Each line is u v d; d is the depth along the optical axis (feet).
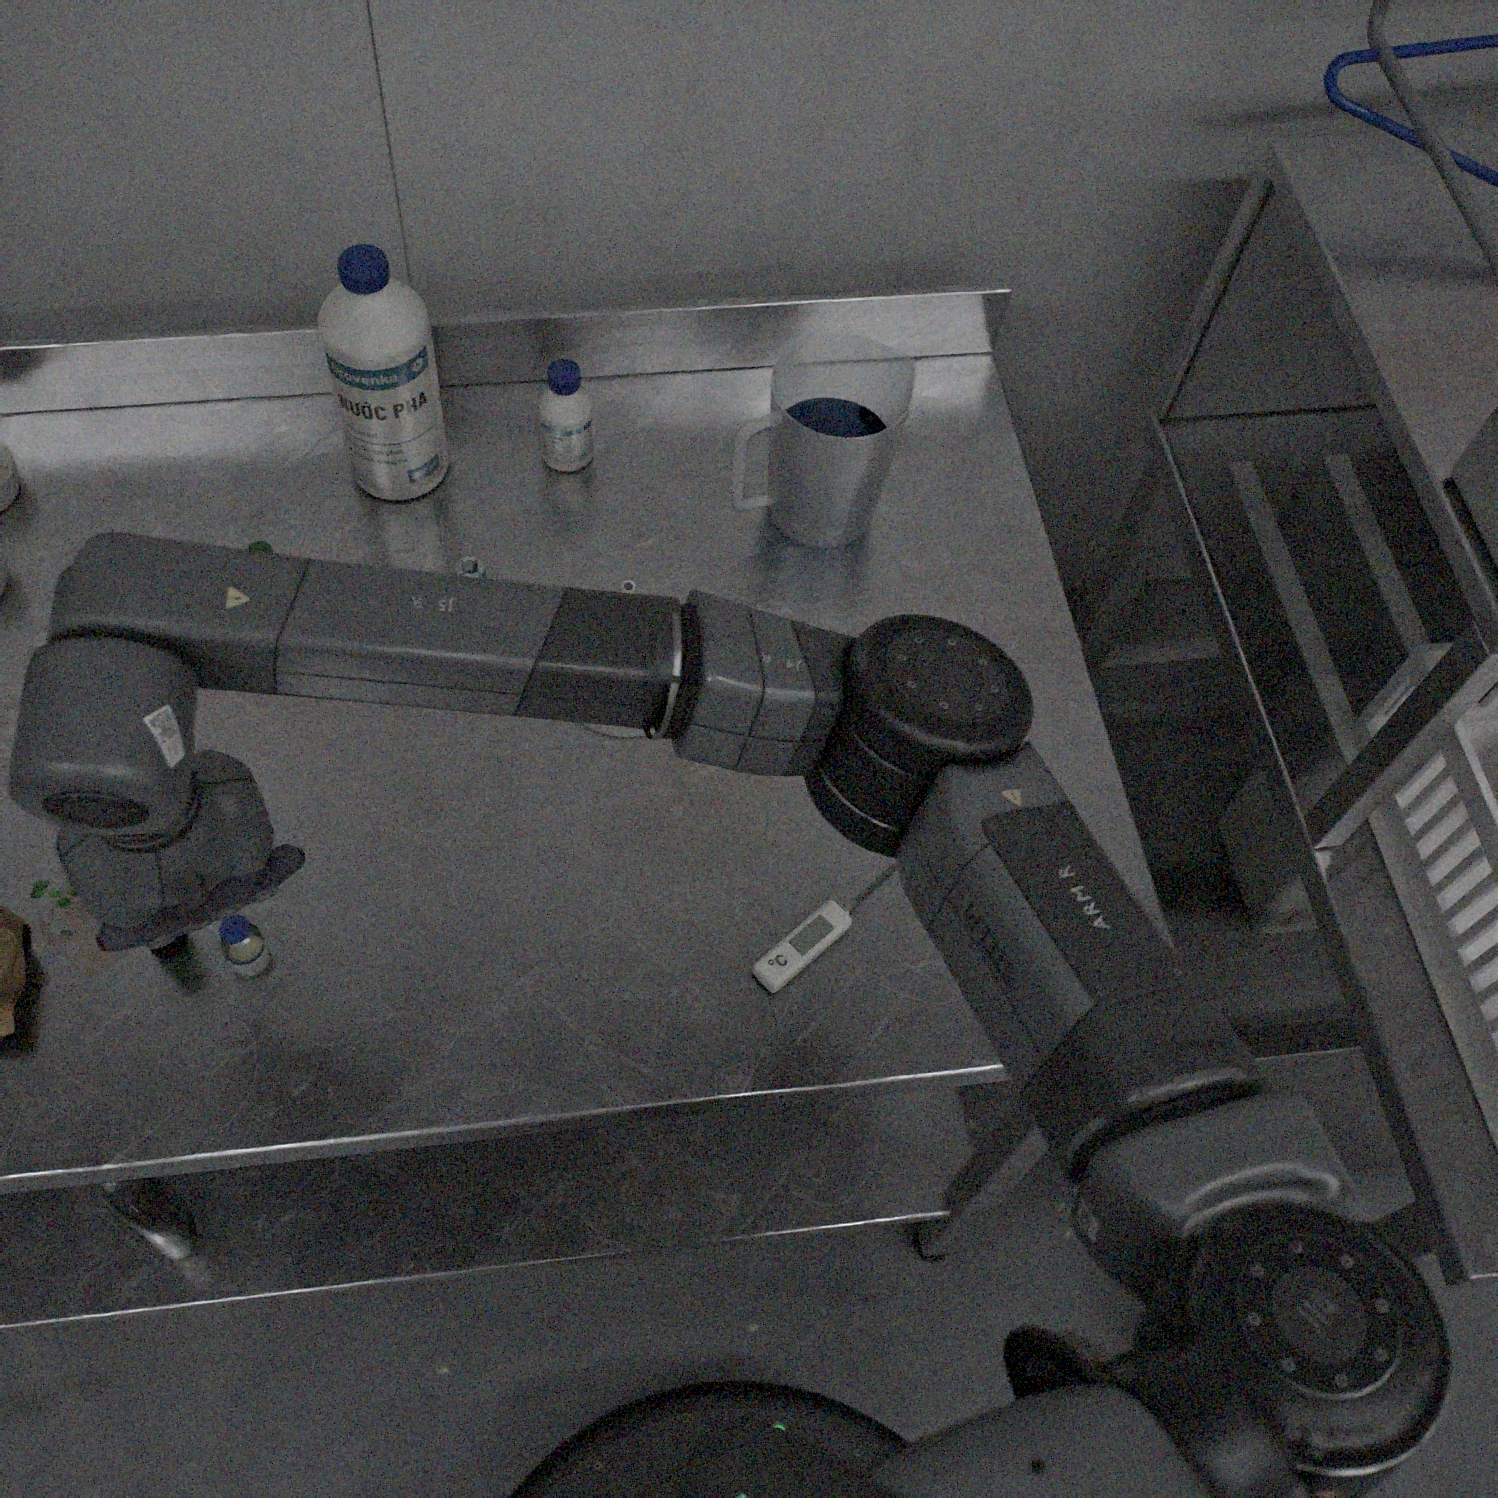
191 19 3.742
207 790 2.684
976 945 2.446
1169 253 4.844
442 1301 5.894
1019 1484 1.691
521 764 3.922
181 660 2.393
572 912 3.716
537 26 3.877
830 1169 5.506
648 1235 5.359
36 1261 5.224
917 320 4.581
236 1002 3.562
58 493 4.303
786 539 4.335
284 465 4.392
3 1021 3.439
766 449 4.503
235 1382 5.715
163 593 2.392
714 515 4.368
